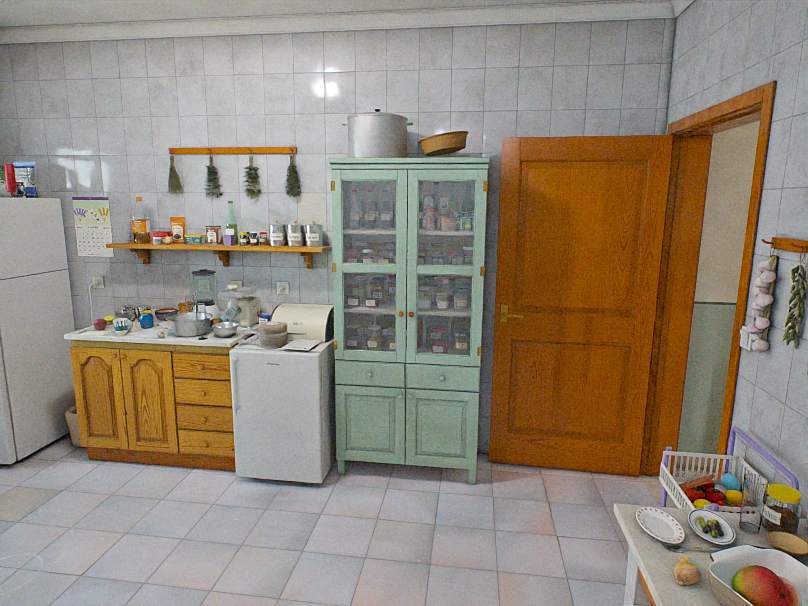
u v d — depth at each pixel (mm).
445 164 2849
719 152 3061
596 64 3069
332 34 3245
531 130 3184
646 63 3032
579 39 3057
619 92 3078
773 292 1921
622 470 3308
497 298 3265
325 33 3250
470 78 3179
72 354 3282
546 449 3380
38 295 3490
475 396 3066
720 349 3262
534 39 3090
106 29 3401
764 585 1132
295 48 3292
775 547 1389
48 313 3578
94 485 3161
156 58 3428
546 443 3372
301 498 3039
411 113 3265
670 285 3087
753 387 2035
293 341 3170
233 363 2994
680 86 2872
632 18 2990
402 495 3078
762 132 2006
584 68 3081
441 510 2930
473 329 2995
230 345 3096
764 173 2007
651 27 2993
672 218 3028
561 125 3156
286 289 3583
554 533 2733
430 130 3268
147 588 2322
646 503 3015
